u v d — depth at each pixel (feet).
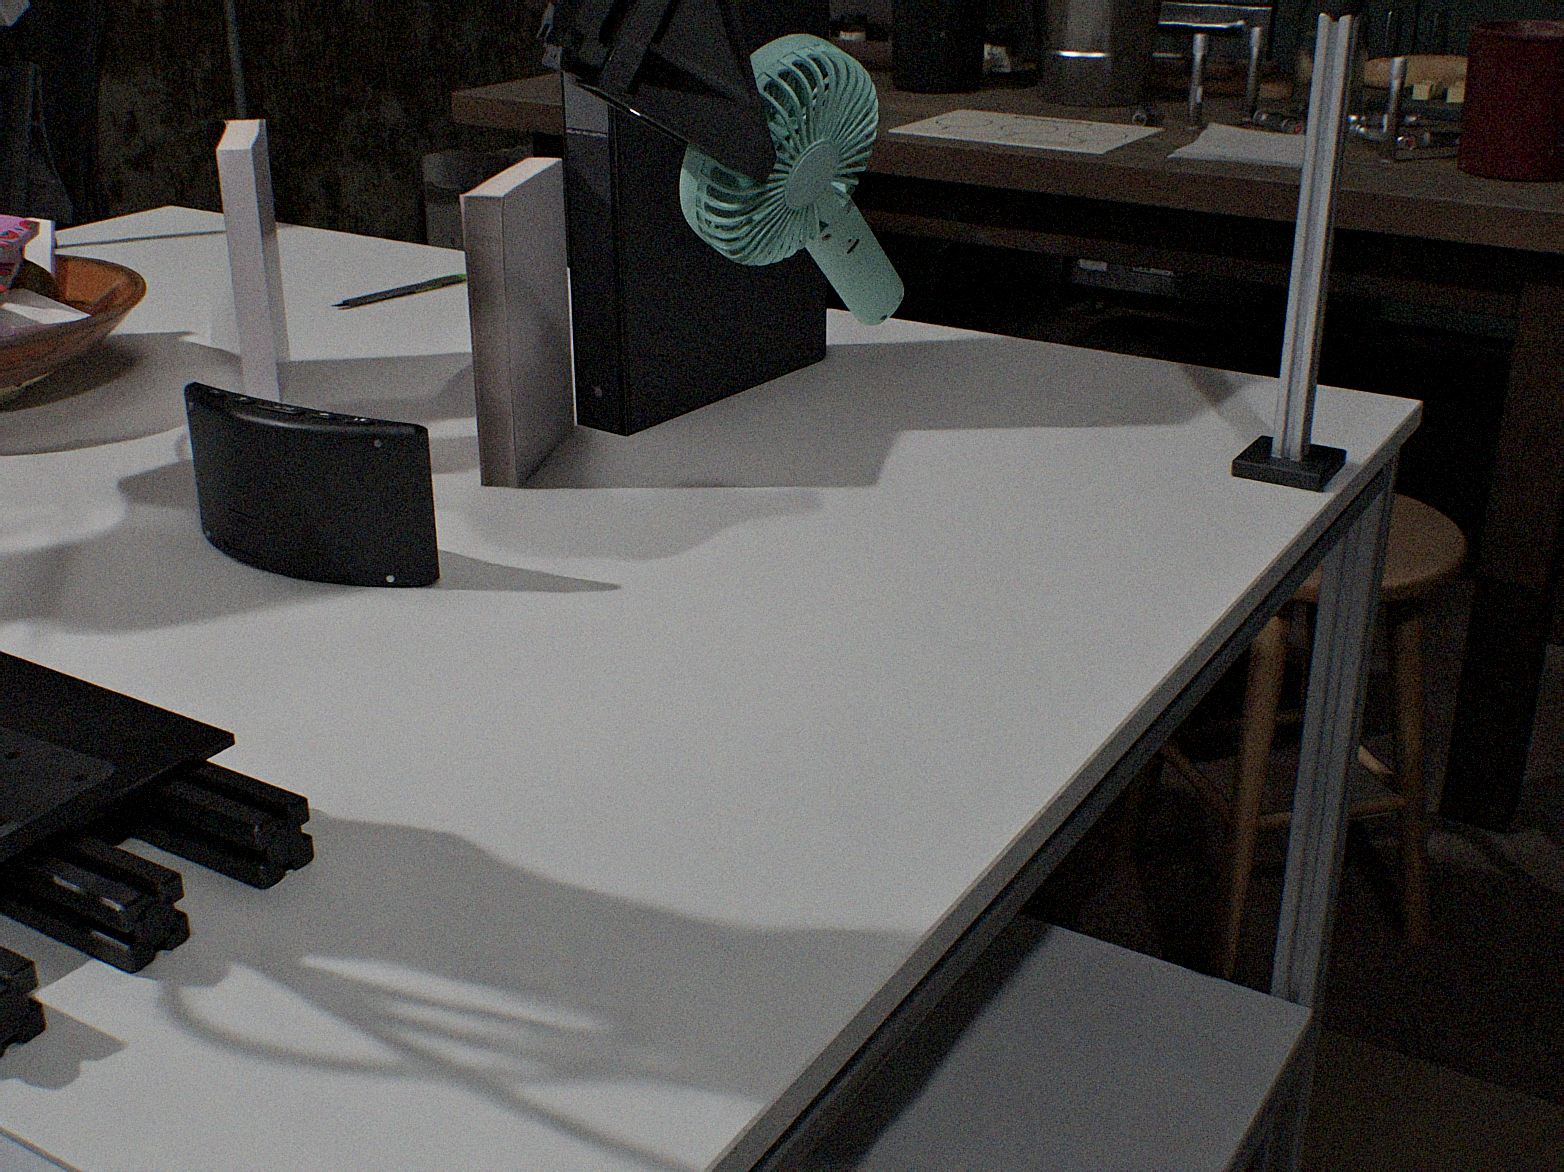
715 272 4.299
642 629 3.213
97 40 8.050
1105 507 3.760
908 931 2.354
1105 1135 4.502
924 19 8.515
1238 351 13.589
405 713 2.920
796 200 2.600
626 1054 2.125
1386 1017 6.167
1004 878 2.554
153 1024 2.179
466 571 3.456
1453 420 12.077
